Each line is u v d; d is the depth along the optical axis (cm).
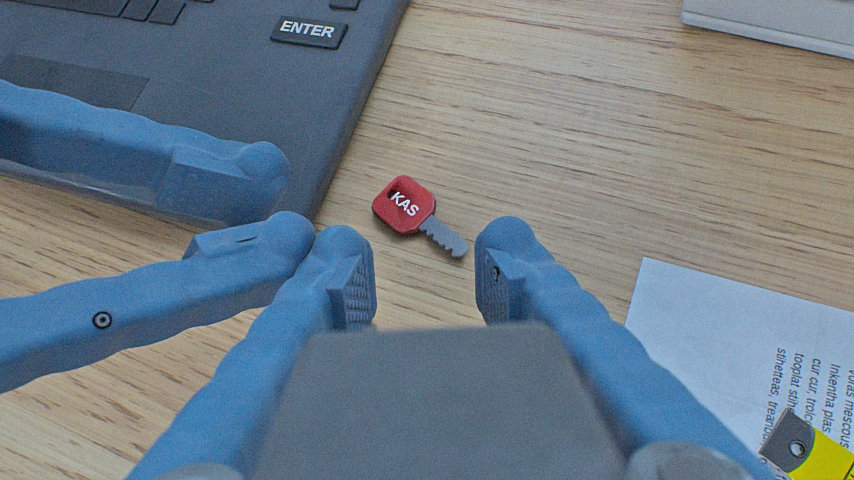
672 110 27.0
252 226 19.5
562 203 26.1
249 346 14.1
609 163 26.5
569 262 24.9
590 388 12.6
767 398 21.4
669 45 28.5
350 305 17.5
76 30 34.5
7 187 32.7
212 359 26.1
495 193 26.9
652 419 10.7
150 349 26.8
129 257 29.2
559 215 25.9
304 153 27.8
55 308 14.9
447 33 31.5
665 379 11.9
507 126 28.3
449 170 27.9
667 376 12.0
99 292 15.6
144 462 10.3
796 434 20.5
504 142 28.0
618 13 29.9
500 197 26.8
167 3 33.8
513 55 30.0
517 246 18.9
